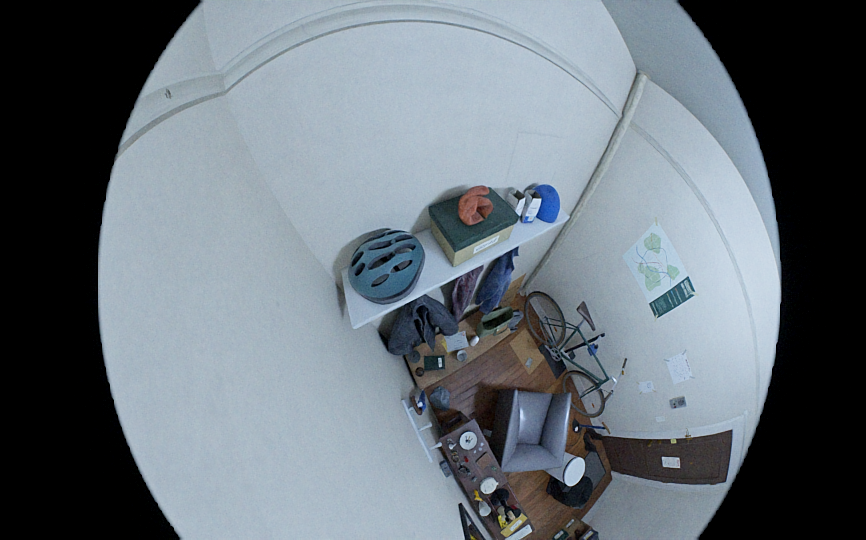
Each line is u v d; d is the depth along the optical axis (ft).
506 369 6.554
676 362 1.461
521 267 5.507
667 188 1.265
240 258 0.465
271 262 0.737
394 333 2.910
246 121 0.378
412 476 1.313
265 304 0.603
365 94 0.744
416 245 1.574
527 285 7.484
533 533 2.704
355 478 0.623
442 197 1.832
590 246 4.077
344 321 1.781
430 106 1.009
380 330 3.631
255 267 0.576
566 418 3.578
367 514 0.476
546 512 3.187
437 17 0.437
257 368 0.416
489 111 1.202
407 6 0.327
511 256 3.139
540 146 1.775
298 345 0.795
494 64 0.824
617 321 3.608
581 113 1.435
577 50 0.633
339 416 0.873
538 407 4.444
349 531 0.302
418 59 0.680
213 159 0.234
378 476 0.833
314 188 1.043
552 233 4.691
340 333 1.540
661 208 1.577
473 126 1.288
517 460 3.251
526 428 4.134
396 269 1.805
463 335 5.667
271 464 0.247
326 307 1.425
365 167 1.172
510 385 6.240
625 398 3.274
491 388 6.225
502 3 0.358
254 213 0.605
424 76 0.798
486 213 1.644
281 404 0.465
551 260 5.947
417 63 0.702
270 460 0.254
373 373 2.022
